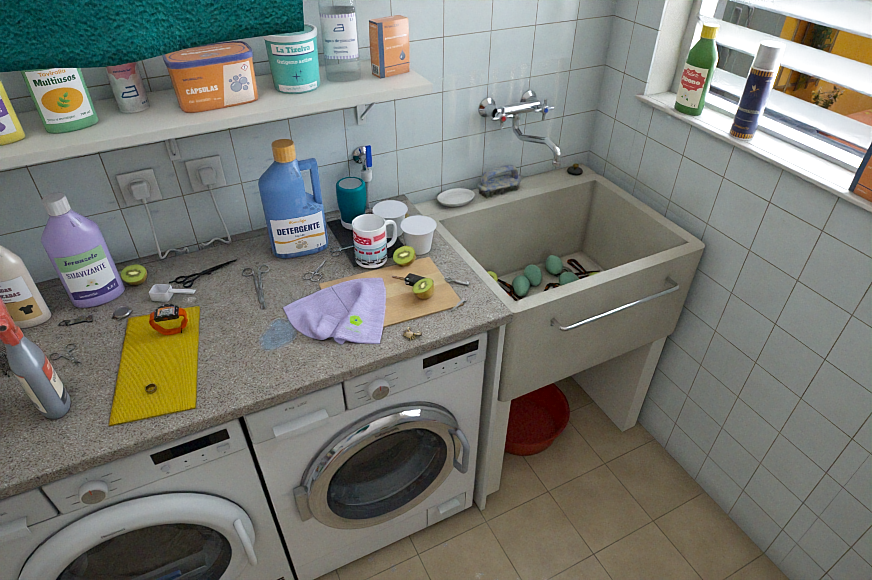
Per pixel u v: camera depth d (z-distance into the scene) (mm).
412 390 1391
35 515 1077
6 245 1321
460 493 1806
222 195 1496
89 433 1051
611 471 2023
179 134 1131
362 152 1598
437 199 1773
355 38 1278
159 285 1363
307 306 1336
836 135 1404
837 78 1352
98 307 1333
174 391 1129
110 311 1322
